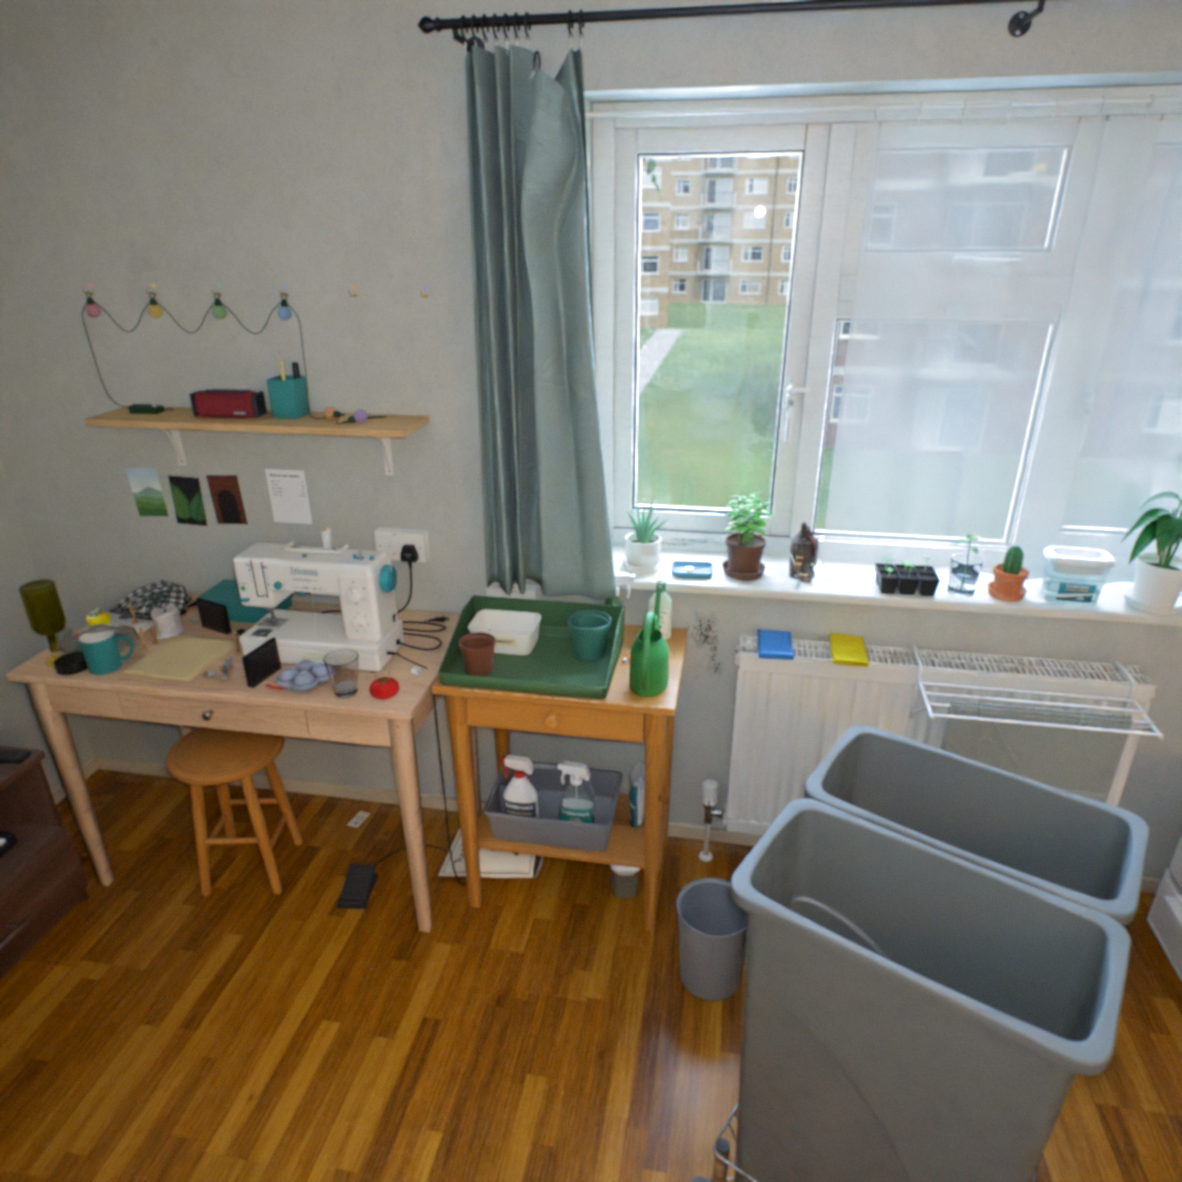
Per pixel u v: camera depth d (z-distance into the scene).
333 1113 1.810
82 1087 1.868
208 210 2.065
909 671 2.095
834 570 2.277
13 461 2.485
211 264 2.121
